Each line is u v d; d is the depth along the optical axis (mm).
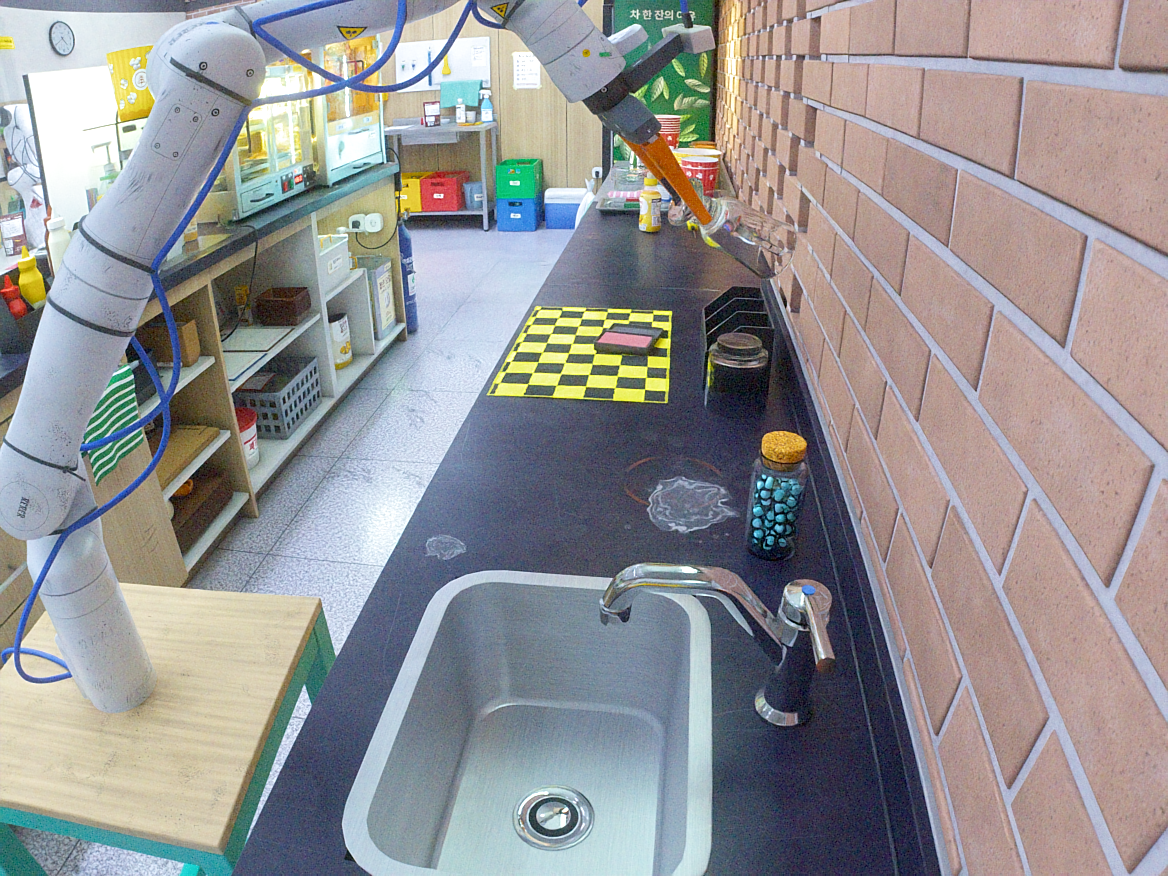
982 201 426
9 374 1248
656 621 723
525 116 5886
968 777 397
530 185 5767
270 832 471
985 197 421
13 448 566
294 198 2675
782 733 562
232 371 2327
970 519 445
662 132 2807
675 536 794
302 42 602
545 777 697
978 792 379
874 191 704
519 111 5870
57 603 656
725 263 1731
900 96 588
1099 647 277
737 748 551
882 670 556
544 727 753
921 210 551
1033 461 358
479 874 600
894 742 500
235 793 663
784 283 1299
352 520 2421
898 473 603
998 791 357
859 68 731
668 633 718
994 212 408
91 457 1476
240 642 856
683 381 1139
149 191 530
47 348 551
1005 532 391
